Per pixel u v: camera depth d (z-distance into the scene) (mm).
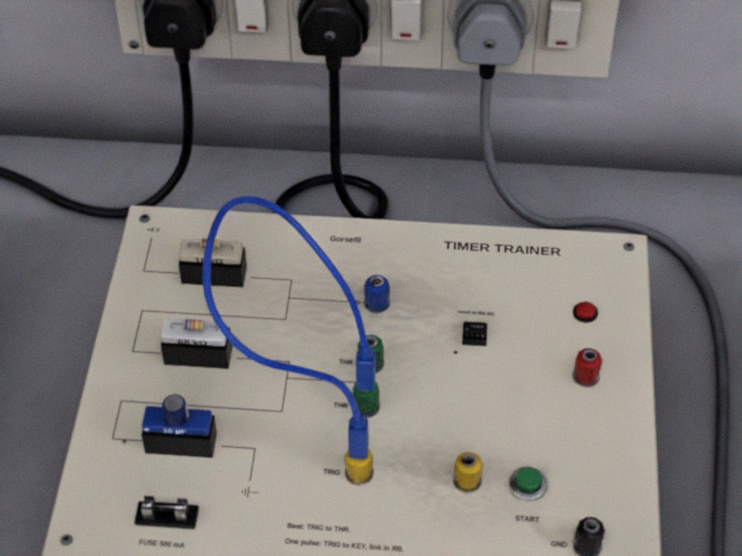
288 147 949
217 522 677
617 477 691
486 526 675
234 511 681
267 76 903
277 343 743
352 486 689
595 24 800
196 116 934
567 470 694
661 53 864
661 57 866
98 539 672
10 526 757
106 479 693
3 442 790
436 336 745
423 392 723
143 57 900
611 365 733
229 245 756
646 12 842
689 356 824
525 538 671
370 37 821
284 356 738
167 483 691
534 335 745
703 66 868
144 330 749
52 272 866
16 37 896
